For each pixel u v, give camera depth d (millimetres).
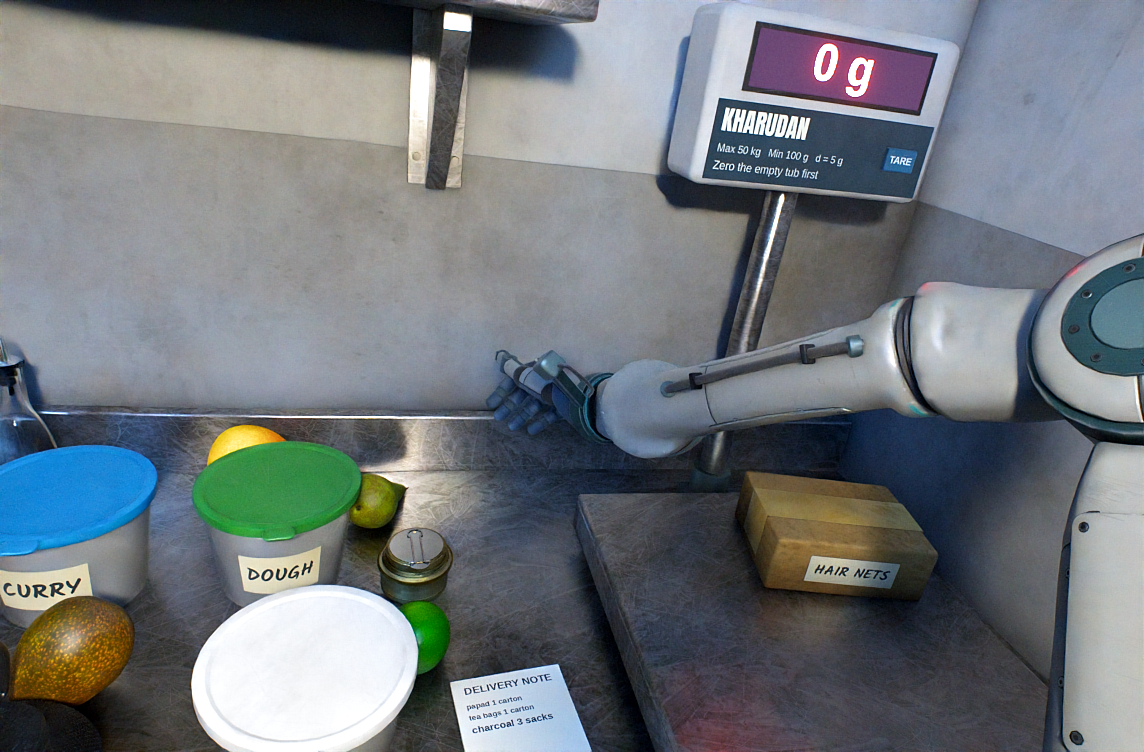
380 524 775
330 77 726
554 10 516
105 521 585
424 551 696
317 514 631
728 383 474
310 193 767
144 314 782
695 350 953
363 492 764
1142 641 243
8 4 648
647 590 662
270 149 741
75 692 512
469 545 786
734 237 896
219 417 820
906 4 820
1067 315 294
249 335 817
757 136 650
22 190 707
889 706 571
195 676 461
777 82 632
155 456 823
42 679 499
